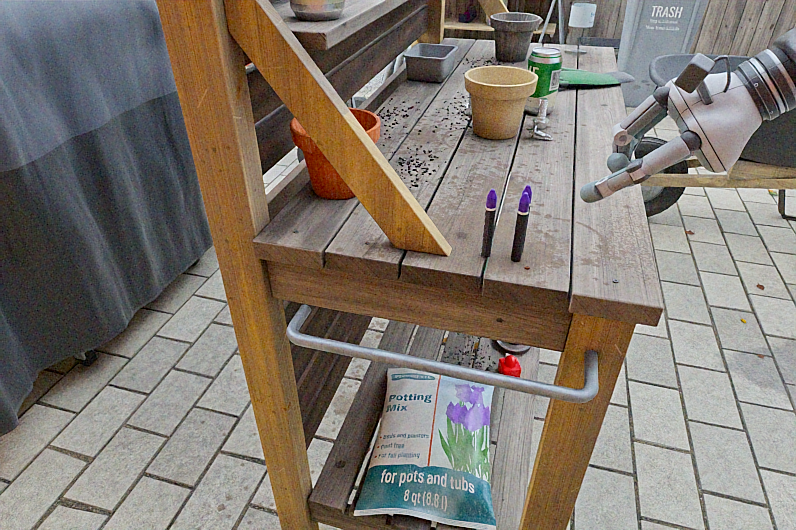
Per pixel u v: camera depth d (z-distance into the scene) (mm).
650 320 596
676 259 2264
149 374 1735
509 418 1249
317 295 762
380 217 661
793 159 2002
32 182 1338
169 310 2003
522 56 1421
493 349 1437
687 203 2672
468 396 1225
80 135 1485
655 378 1711
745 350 1814
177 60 597
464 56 1504
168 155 1819
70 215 1455
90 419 1587
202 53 584
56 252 1441
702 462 1458
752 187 2168
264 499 1375
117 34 1566
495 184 831
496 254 671
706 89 459
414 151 938
